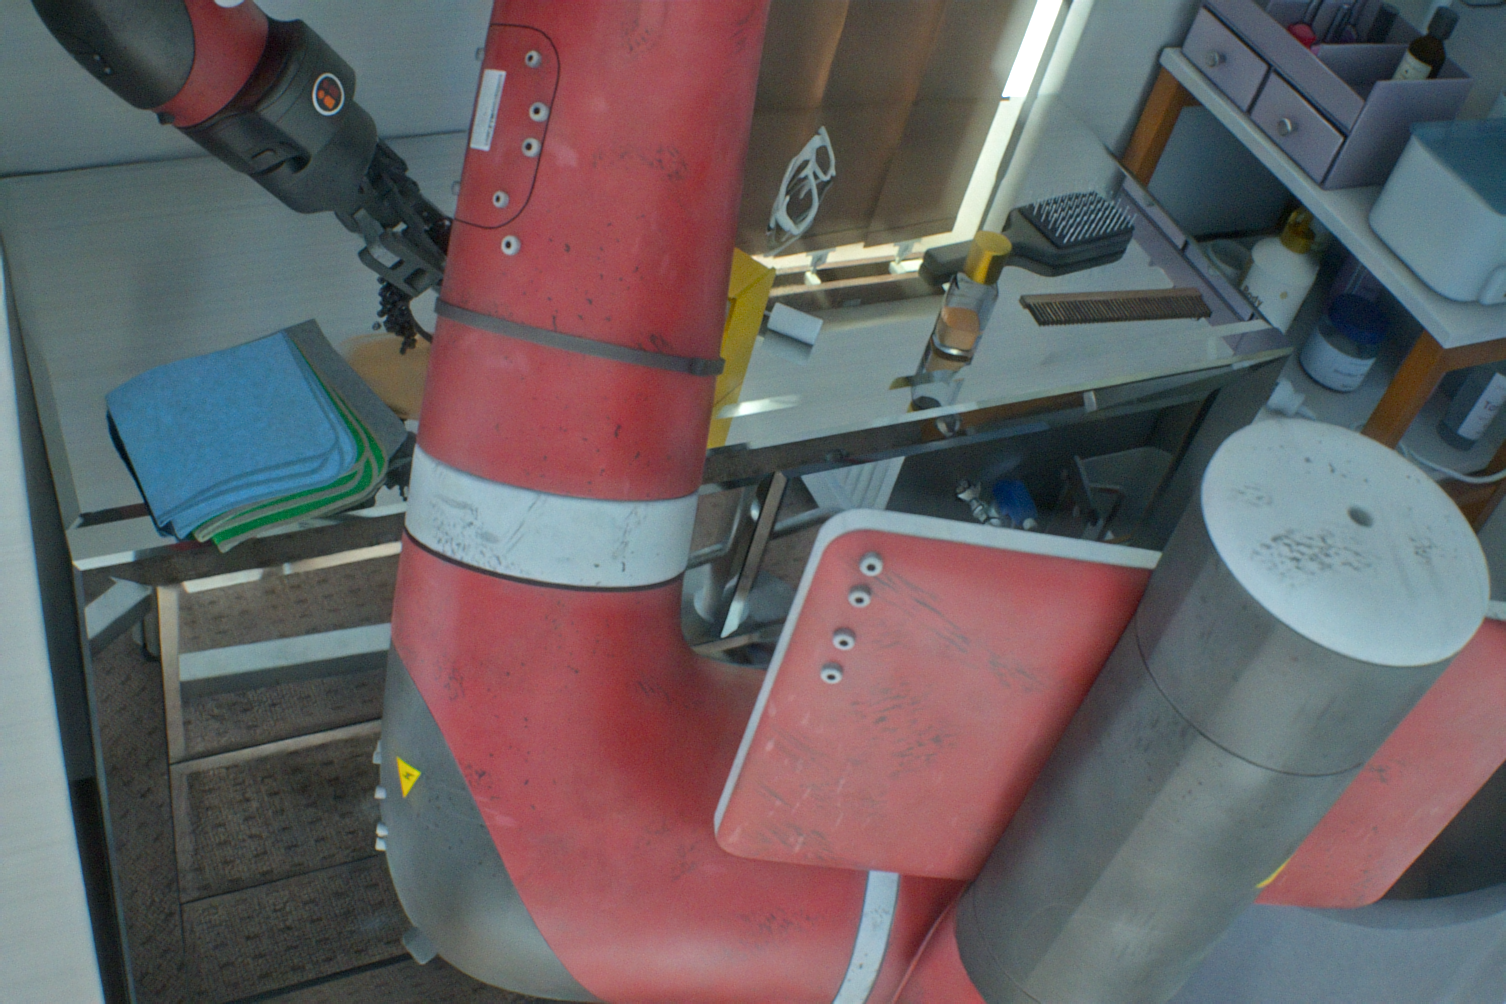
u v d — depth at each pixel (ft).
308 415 3.418
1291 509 1.329
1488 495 5.670
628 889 1.889
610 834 1.879
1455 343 4.630
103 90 3.862
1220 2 5.232
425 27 4.175
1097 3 5.233
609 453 1.816
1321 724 1.331
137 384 3.378
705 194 1.799
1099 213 4.695
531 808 1.864
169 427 3.317
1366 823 1.767
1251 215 6.279
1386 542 1.329
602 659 1.876
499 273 1.792
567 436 1.799
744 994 1.979
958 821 1.726
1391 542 1.330
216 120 2.877
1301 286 5.383
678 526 1.920
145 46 2.685
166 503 3.221
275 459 3.310
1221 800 1.421
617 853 1.882
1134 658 1.457
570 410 1.794
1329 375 5.629
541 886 1.876
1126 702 1.466
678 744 1.931
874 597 1.479
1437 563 1.326
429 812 1.901
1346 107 4.848
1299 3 5.115
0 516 2.018
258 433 3.347
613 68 1.739
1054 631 1.514
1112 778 1.497
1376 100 4.778
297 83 2.844
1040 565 1.469
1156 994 1.668
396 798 1.944
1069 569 1.474
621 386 1.803
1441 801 1.751
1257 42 5.122
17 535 2.055
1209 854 1.472
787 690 1.581
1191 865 1.487
